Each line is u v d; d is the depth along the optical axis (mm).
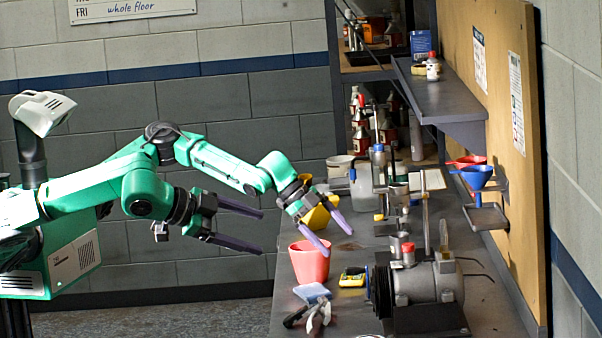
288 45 5495
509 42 2491
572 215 2114
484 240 3195
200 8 5461
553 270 2350
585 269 2030
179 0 5445
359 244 3311
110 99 5548
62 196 2085
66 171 5620
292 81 5530
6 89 5539
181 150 2849
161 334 5336
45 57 5508
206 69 5519
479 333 2553
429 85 3416
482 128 3018
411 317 2554
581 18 1897
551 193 2312
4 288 2500
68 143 5592
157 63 5513
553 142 2245
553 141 2244
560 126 2161
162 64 5514
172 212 2050
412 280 2565
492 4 2691
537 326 2396
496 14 2643
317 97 5545
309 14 5466
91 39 5492
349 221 3559
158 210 2037
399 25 4738
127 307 5752
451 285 2557
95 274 5726
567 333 2241
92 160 5609
